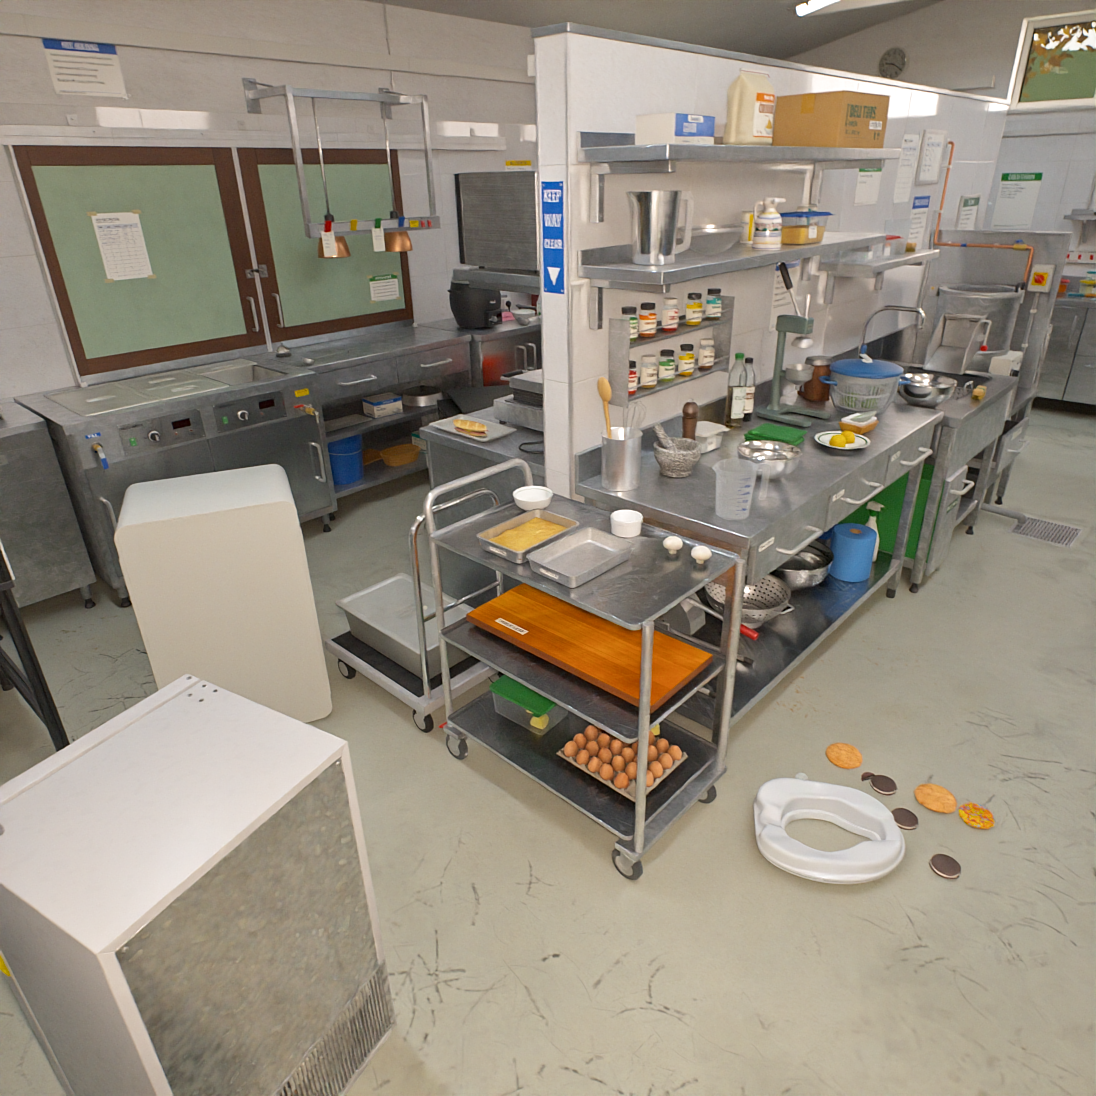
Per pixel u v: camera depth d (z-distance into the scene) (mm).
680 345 2641
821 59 6851
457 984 1848
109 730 1423
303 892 1359
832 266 3259
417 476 5014
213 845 1170
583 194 2122
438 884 2112
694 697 2522
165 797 1264
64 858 1153
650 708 1923
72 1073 1414
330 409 4698
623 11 5077
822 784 2290
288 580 2492
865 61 6619
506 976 1864
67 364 3645
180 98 3680
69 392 3575
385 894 2086
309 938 1400
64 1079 1478
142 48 3509
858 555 3148
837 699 2813
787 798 2259
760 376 3198
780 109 2650
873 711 2747
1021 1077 1634
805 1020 1753
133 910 1068
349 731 2706
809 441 2784
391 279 4780
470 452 2792
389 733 2692
